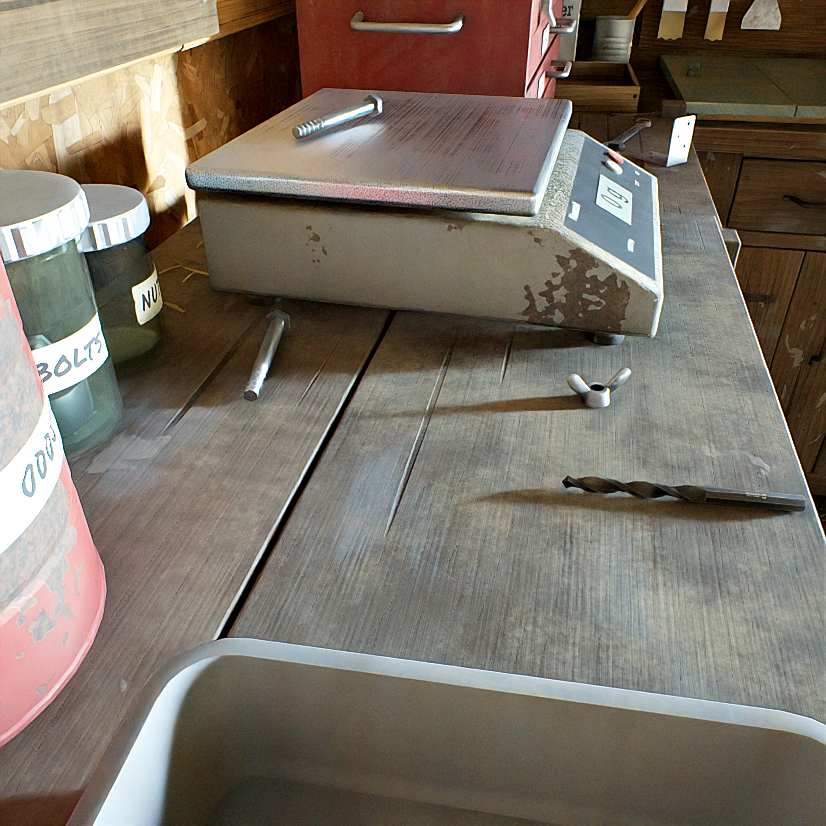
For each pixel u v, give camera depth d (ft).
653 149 3.503
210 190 1.567
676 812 0.736
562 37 5.240
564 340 1.610
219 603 1.006
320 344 1.601
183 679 0.741
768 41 5.420
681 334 1.629
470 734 0.743
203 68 2.576
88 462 1.264
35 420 0.818
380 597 1.013
